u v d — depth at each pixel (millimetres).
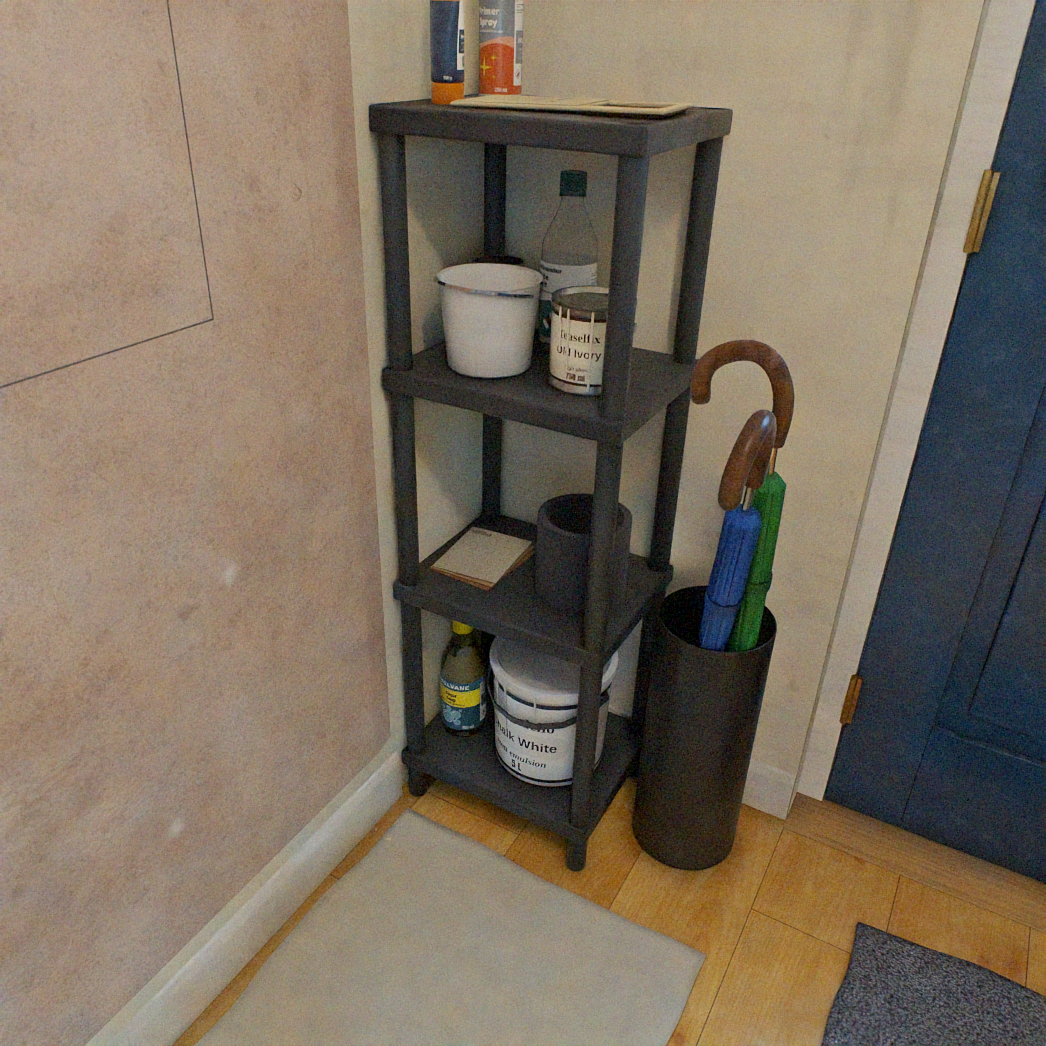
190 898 1149
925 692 1401
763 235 1174
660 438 1374
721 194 1178
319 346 1086
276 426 1057
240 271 946
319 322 1074
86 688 913
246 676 1129
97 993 1045
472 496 1541
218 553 1028
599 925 1361
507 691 1404
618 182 942
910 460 1261
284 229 985
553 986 1274
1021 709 1341
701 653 1247
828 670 1468
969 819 1457
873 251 1116
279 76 922
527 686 1373
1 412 757
